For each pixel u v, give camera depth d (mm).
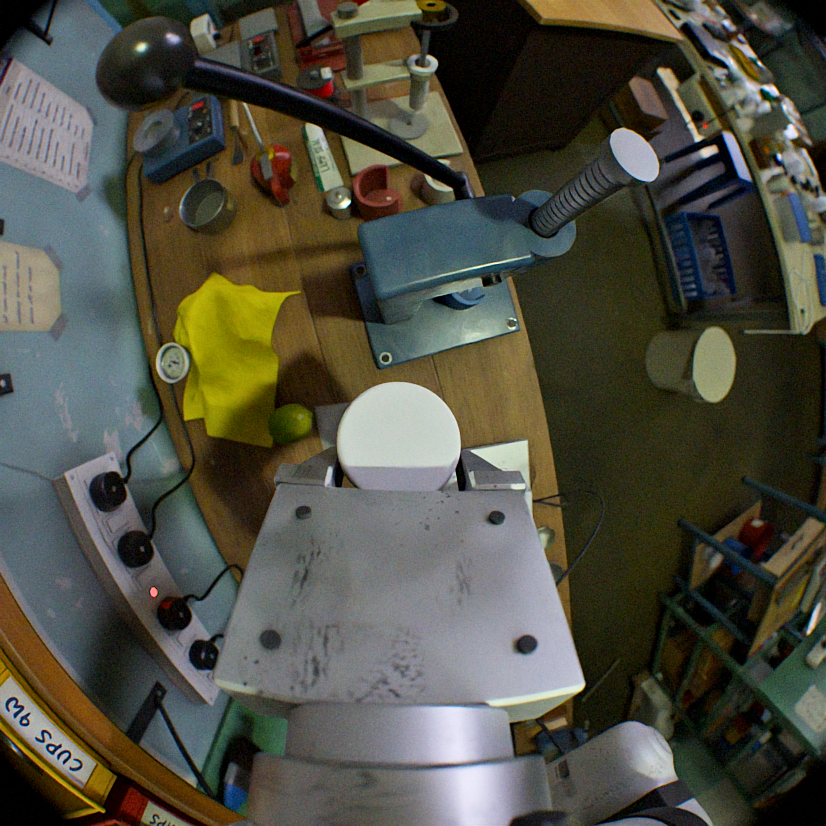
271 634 76
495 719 60
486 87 713
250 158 451
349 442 164
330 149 460
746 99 471
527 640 79
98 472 297
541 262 221
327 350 511
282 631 79
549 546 582
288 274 489
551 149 1213
